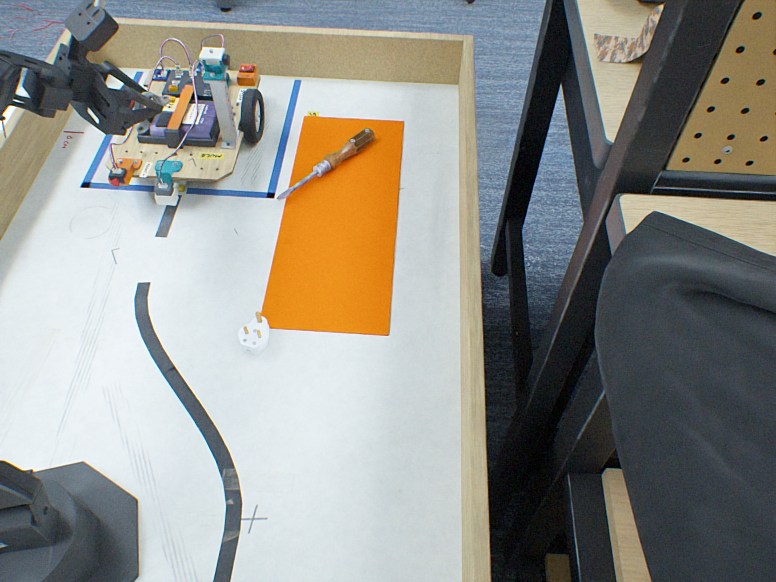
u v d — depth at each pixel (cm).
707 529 38.7
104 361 89.2
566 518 84.4
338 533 75.7
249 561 73.7
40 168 112.0
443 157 115.0
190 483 79.1
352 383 87.6
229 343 91.2
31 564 65.5
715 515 39.2
